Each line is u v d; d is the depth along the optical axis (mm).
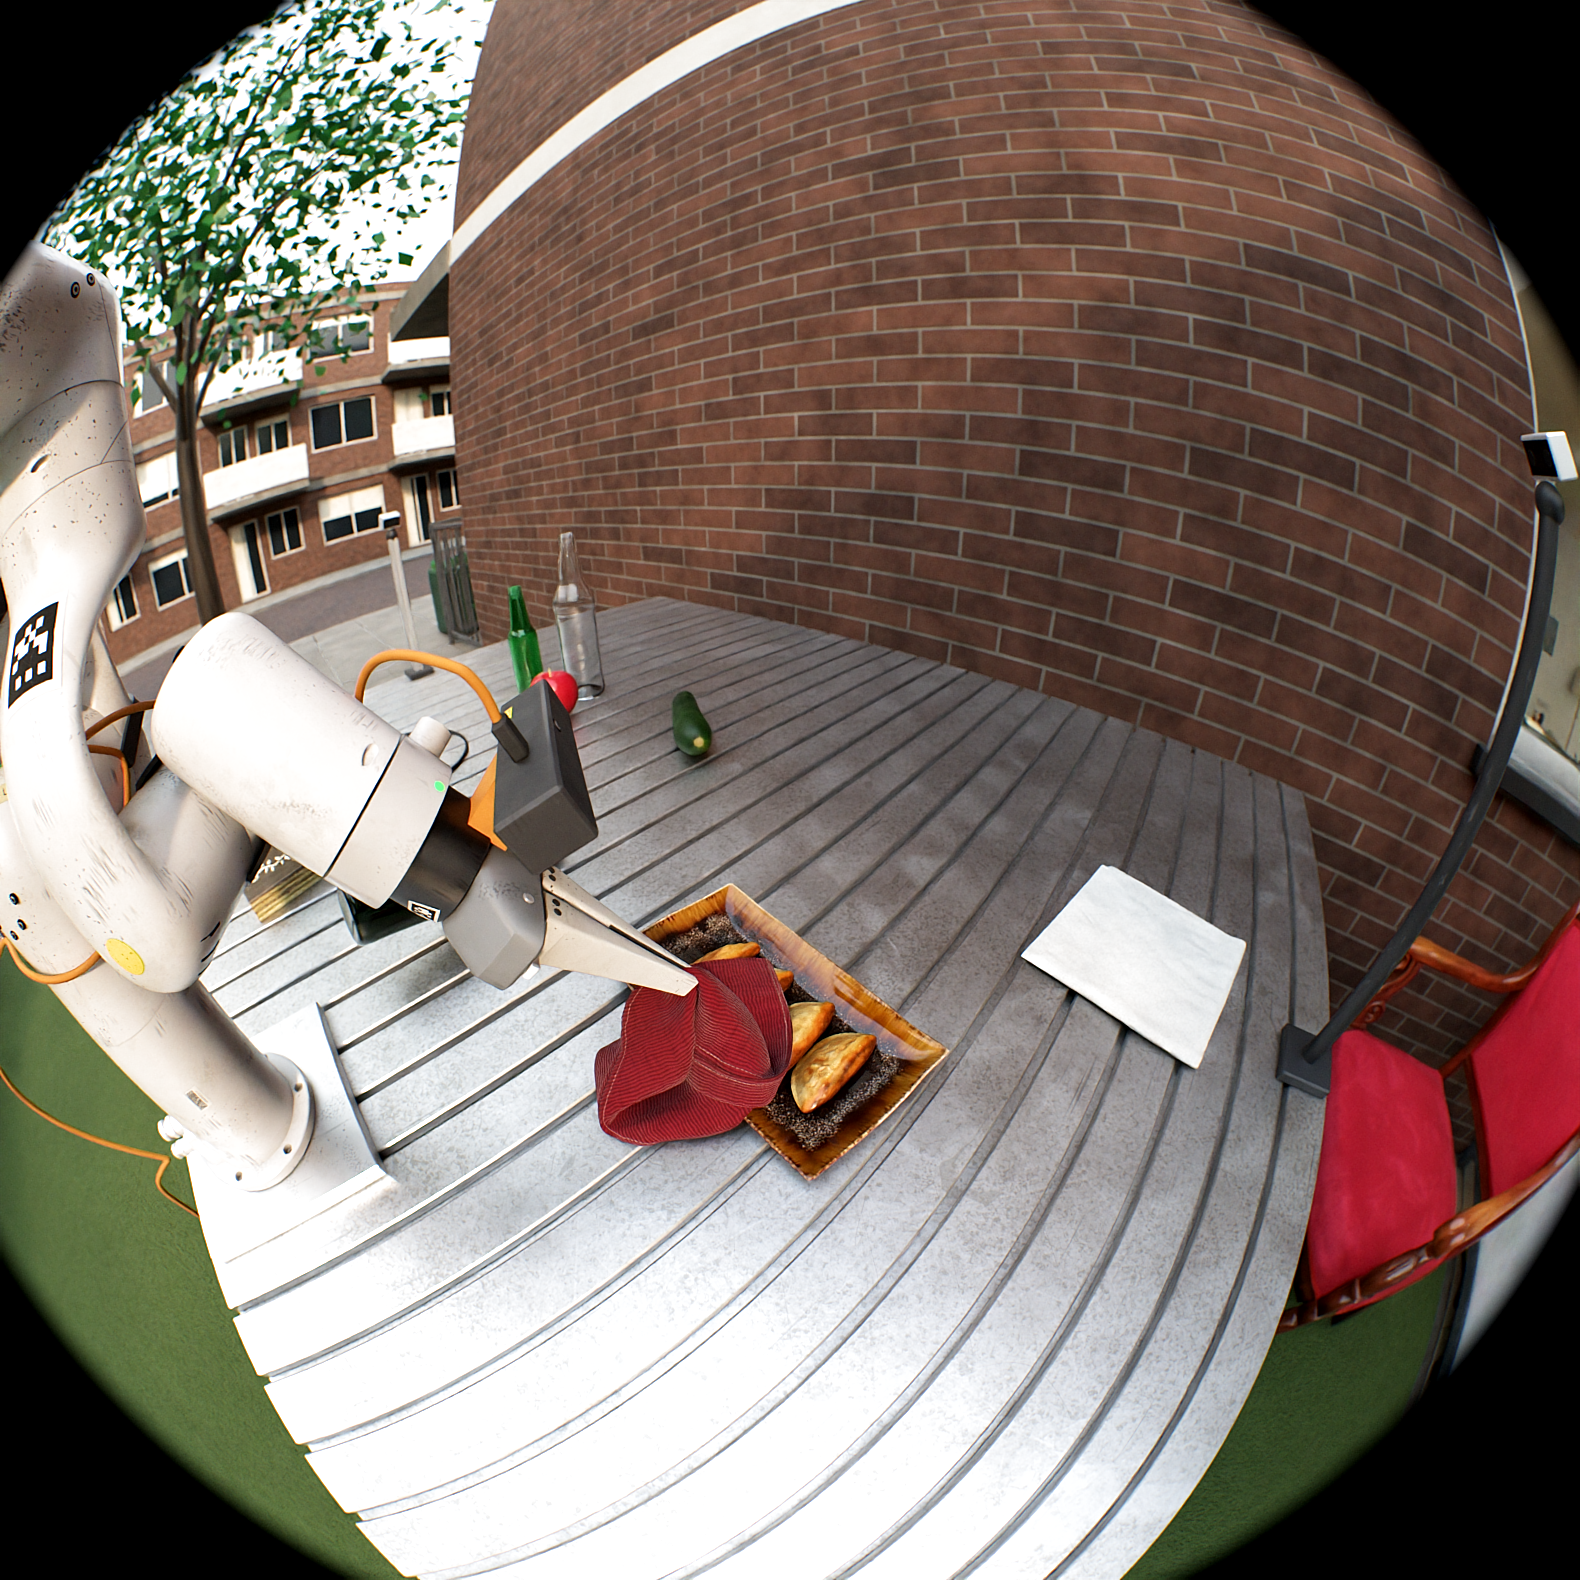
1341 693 625
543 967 433
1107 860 536
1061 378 763
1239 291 445
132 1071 136
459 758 749
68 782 78
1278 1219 180
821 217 850
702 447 1395
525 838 180
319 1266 178
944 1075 357
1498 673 336
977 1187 270
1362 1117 423
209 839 152
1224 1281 161
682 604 1475
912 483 1069
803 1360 183
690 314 1203
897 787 673
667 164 956
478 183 1439
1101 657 955
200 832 147
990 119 495
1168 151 339
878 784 677
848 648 1127
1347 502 495
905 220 754
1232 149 244
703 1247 246
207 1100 179
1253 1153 233
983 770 703
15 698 58
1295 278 349
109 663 163
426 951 442
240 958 388
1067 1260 214
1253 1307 134
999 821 606
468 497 2529
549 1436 130
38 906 87
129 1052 135
